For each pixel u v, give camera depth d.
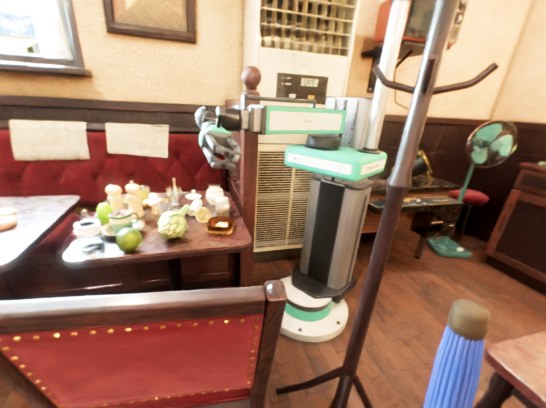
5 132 1.416
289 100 0.939
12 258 0.742
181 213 0.886
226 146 0.724
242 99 0.853
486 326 0.405
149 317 0.391
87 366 0.449
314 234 1.430
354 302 1.577
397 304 1.580
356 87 1.923
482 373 1.184
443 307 1.576
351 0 1.448
